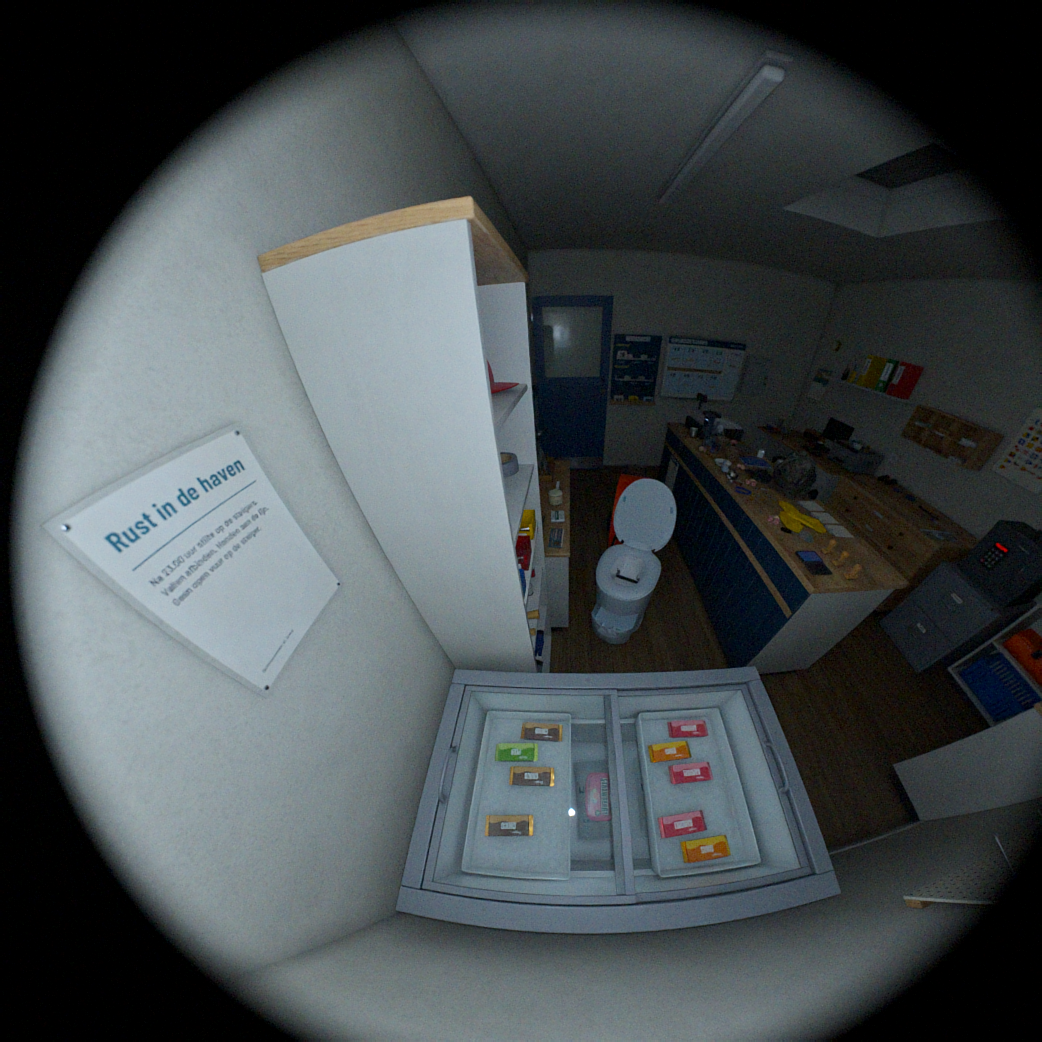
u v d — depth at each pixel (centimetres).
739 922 44.0
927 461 172.7
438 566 62.7
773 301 250.8
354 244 25.1
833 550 111.2
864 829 89.5
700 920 37.9
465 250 26.7
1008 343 100.2
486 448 44.1
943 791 75.9
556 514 164.7
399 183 47.6
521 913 40.5
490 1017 20.0
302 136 23.0
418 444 43.5
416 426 41.5
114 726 13.5
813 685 149.4
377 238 25.0
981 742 66.7
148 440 17.5
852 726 127.2
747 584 144.0
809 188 88.6
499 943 40.2
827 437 267.9
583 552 253.2
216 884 17.5
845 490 207.7
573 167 99.9
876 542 179.4
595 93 55.1
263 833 25.2
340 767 41.7
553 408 331.3
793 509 140.4
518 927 38.6
